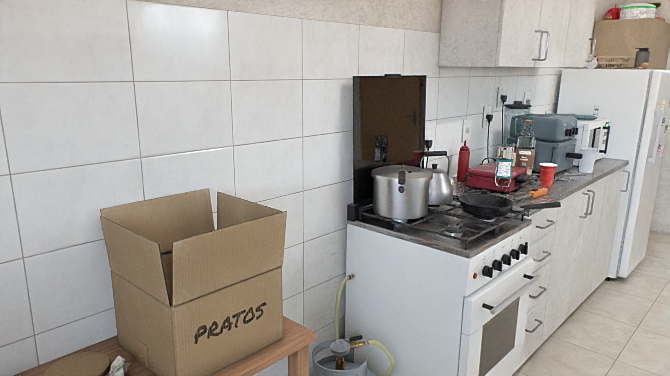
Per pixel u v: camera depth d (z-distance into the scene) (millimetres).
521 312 2029
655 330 2851
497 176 2139
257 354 1282
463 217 1903
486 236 1813
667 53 4195
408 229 1878
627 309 3090
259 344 1295
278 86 1640
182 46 1365
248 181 1617
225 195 1437
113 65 1239
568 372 2442
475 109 2686
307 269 1906
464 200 2047
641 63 3398
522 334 2085
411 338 1859
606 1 3993
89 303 1301
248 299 1239
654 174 3480
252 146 1604
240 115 1548
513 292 1921
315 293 1967
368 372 1808
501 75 2844
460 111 2569
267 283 1277
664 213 4480
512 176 2285
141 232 1330
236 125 1543
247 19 1505
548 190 2373
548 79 3378
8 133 1101
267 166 1666
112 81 1244
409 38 2130
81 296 1282
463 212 2108
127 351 1289
